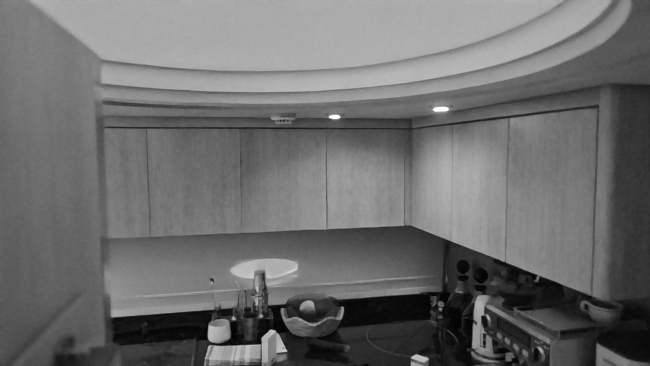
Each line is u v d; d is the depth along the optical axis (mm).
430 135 2036
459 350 1987
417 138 2172
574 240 1214
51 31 512
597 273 1142
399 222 2256
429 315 2411
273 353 1872
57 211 518
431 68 1311
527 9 899
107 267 742
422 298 2524
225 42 1153
